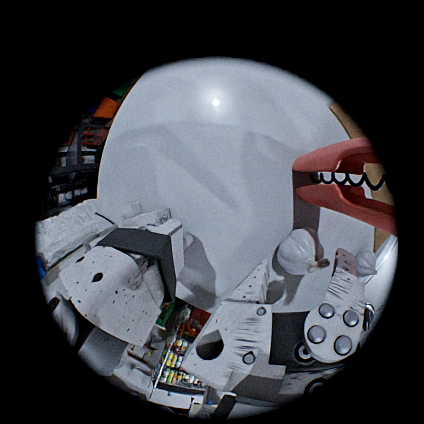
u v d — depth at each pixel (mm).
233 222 107
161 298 60
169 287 56
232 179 88
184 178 94
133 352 819
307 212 86
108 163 90
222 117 60
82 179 776
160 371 627
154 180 98
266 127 58
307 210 85
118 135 69
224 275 143
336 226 82
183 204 107
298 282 130
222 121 62
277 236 105
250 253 120
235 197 95
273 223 100
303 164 53
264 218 99
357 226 71
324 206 51
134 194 109
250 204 96
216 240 120
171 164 88
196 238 123
